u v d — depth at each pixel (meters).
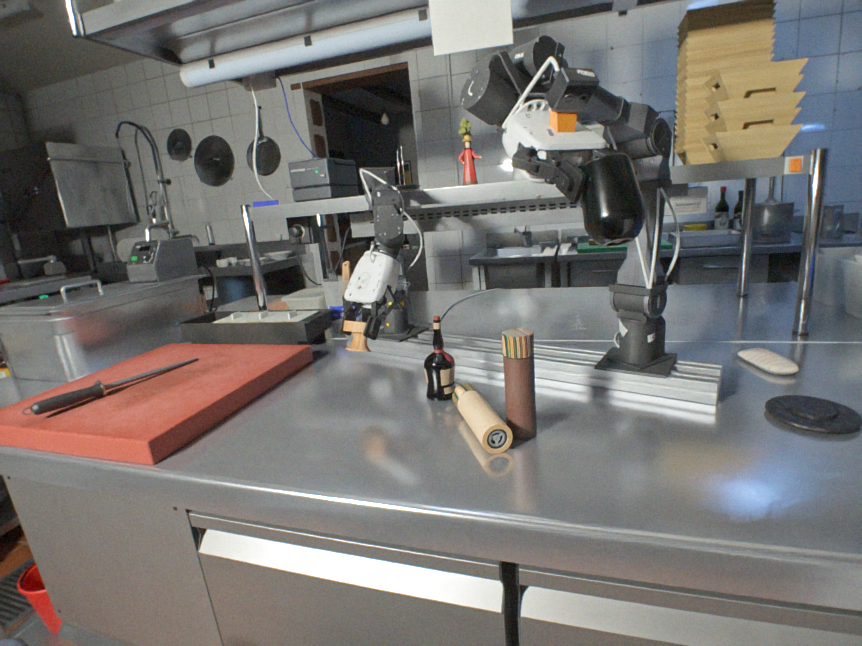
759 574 0.469
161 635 0.885
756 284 1.603
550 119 0.537
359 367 1.120
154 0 0.965
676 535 0.495
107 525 0.841
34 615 1.310
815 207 0.987
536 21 1.271
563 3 0.999
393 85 6.104
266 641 0.767
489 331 1.325
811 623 0.478
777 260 2.547
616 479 0.601
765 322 1.182
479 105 0.577
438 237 3.354
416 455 0.704
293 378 1.084
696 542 0.486
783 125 1.005
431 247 3.390
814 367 0.883
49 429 0.802
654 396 0.827
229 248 3.890
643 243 0.817
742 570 0.474
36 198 3.526
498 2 0.809
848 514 0.497
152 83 3.778
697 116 1.235
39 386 1.185
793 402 0.723
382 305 0.900
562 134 0.526
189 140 3.785
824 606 0.478
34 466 0.823
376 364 1.131
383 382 1.011
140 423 0.797
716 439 0.671
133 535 0.823
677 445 0.666
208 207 3.930
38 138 4.324
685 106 1.233
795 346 0.999
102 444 0.760
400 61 3.138
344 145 8.170
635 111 0.724
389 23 1.107
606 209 0.448
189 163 3.872
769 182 2.631
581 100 0.509
